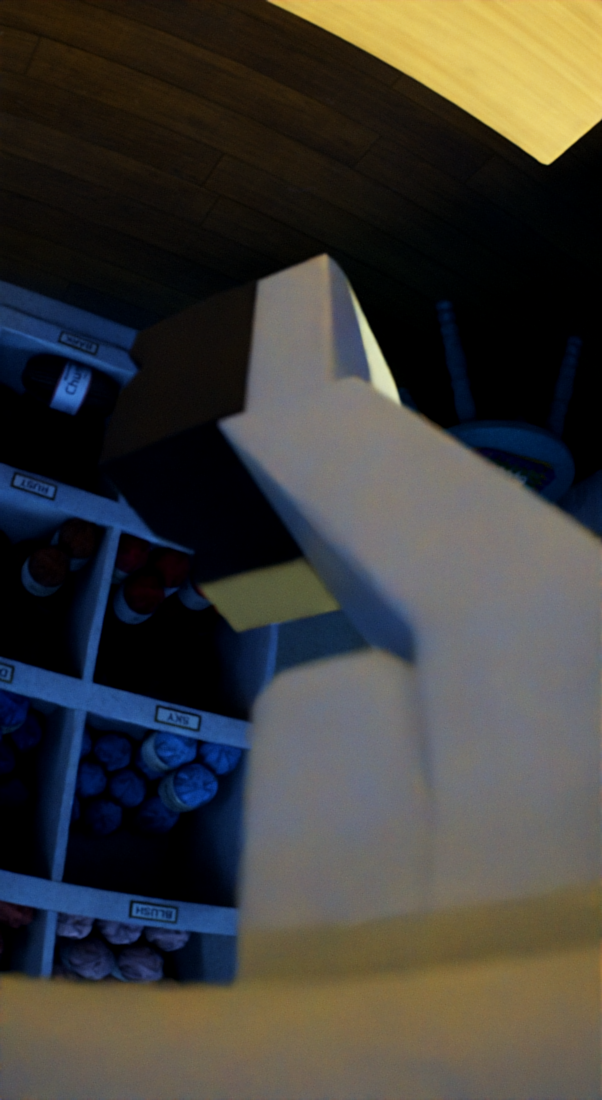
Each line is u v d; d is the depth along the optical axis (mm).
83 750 1318
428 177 1080
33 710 1322
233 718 1263
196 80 951
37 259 1303
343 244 1233
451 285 1288
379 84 934
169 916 1081
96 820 1277
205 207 1181
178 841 1443
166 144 1064
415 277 1283
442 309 1321
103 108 999
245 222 1207
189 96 978
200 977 1189
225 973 1120
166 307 1410
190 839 1396
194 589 1401
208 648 1597
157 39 884
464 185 1084
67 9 828
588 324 1319
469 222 1152
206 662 1492
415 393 1575
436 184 1091
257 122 1018
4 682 1092
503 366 1464
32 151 1073
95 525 1299
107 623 1419
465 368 1296
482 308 1329
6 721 1124
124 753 1348
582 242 1146
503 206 1109
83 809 1309
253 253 1270
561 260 1191
